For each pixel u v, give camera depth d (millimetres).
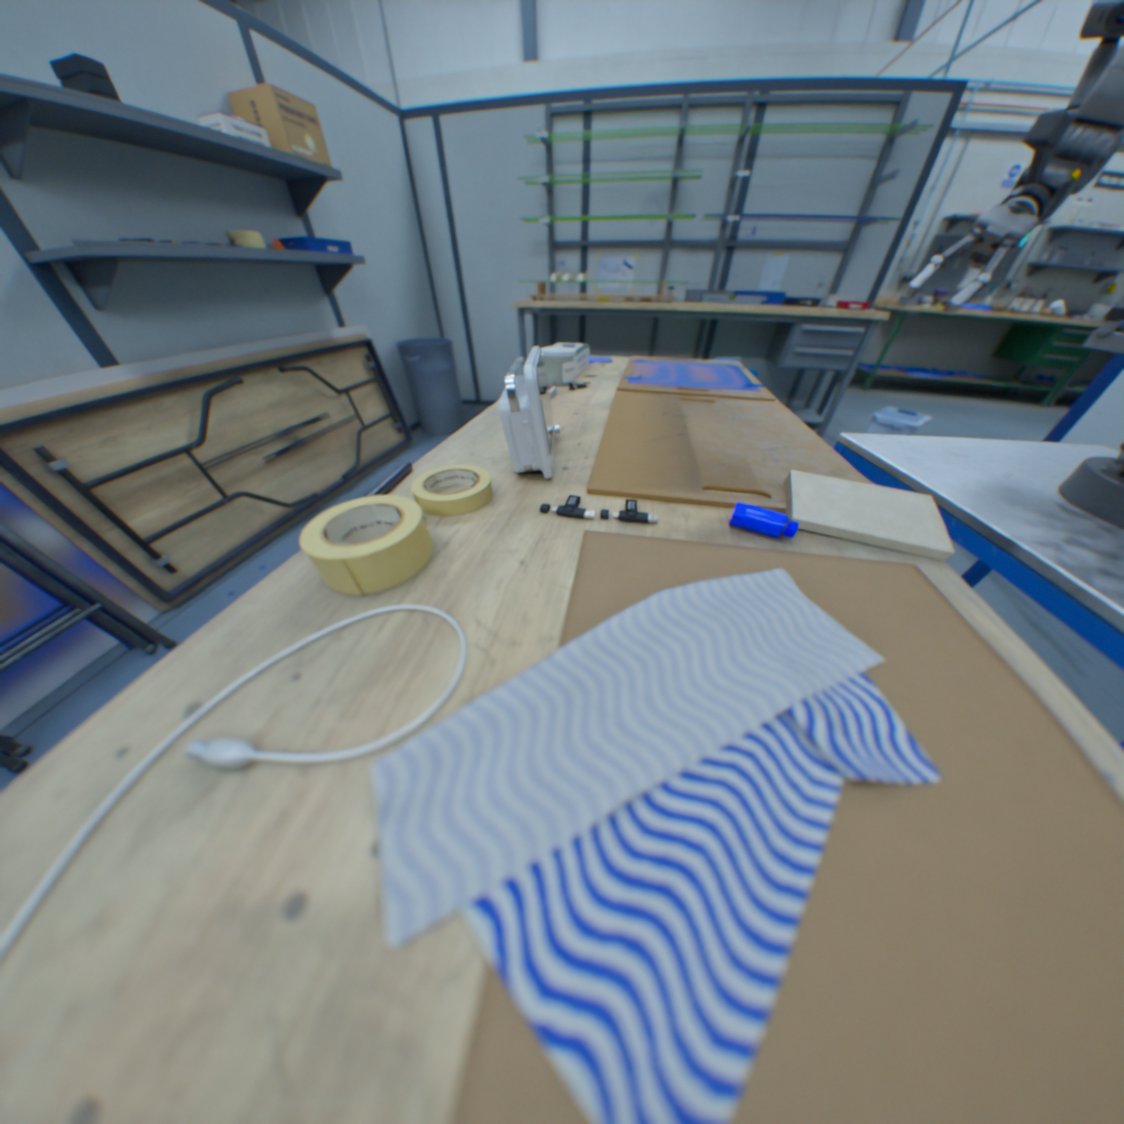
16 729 898
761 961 145
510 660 272
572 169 2198
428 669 265
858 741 213
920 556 376
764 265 2309
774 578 331
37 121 824
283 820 187
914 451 561
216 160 1256
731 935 152
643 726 228
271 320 1619
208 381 1355
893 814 188
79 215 978
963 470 504
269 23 3527
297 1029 130
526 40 3262
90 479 1053
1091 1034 120
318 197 1736
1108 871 161
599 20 3149
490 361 3127
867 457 567
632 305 2202
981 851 172
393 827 184
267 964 144
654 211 2252
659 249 2376
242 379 1401
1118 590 297
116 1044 122
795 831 182
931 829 181
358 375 2087
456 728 218
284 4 3411
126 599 1156
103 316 1077
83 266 976
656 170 2121
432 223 2540
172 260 1172
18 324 907
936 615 307
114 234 1063
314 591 331
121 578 1132
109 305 1086
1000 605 1289
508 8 3202
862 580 344
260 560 1503
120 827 181
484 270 2675
